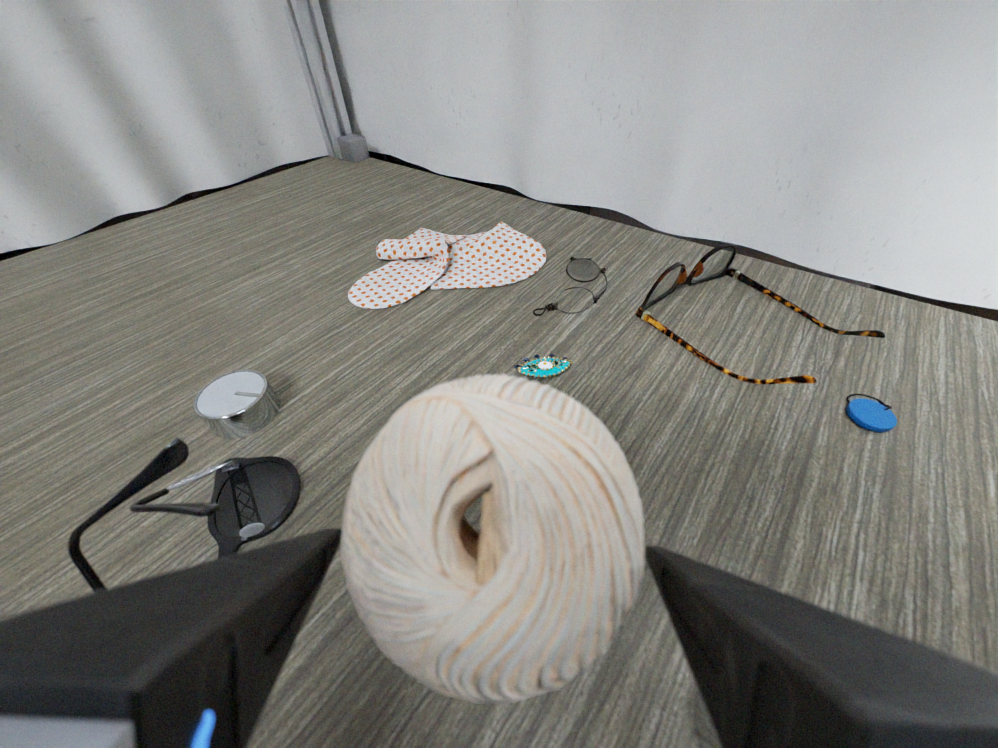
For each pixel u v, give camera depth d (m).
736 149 0.412
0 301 0.430
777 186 0.415
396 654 0.080
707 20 0.368
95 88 0.507
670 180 0.462
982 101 0.299
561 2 0.423
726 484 0.253
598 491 0.079
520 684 0.077
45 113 0.494
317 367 0.341
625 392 0.310
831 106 0.357
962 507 0.238
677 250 0.465
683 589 0.085
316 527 0.241
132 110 0.552
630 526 0.083
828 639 0.059
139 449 0.286
